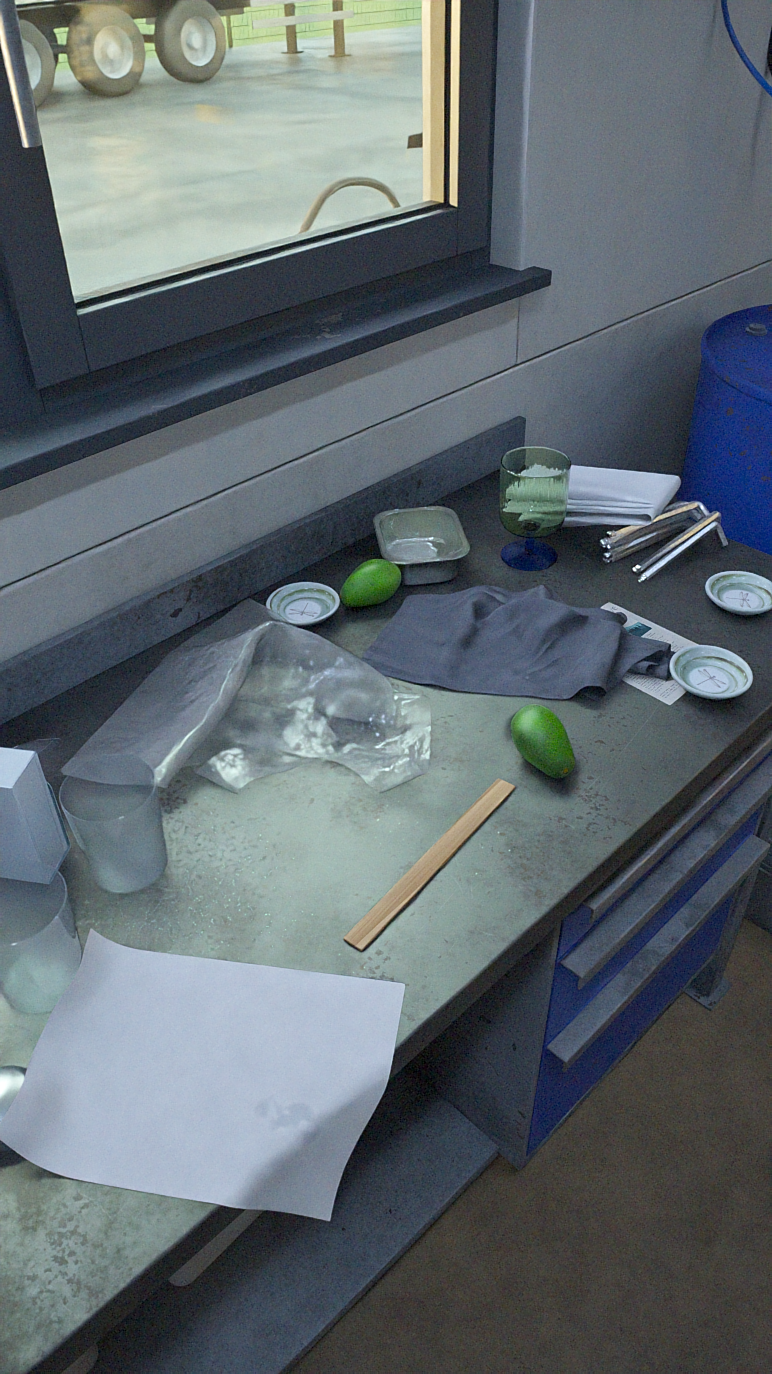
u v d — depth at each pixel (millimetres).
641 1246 1501
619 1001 1309
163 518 1219
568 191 1473
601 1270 1476
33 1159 727
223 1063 800
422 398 1450
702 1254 1488
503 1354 1390
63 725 1142
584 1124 1662
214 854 981
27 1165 736
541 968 1140
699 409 1730
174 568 1261
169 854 982
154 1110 770
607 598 1316
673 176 1645
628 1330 1408
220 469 1242
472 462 1561
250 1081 788
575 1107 1518
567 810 1014
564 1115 1492
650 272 1724
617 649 1181
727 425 1635
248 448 1259
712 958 1739
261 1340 1263
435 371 1444
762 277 2024
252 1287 1315
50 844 947
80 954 890
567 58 1345
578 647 1212
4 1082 750
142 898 939
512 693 1163
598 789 1037
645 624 1265
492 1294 1455
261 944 894
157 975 869
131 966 877
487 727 1119
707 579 1346
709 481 1721
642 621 1271
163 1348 1256
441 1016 844
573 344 1659
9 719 1150
